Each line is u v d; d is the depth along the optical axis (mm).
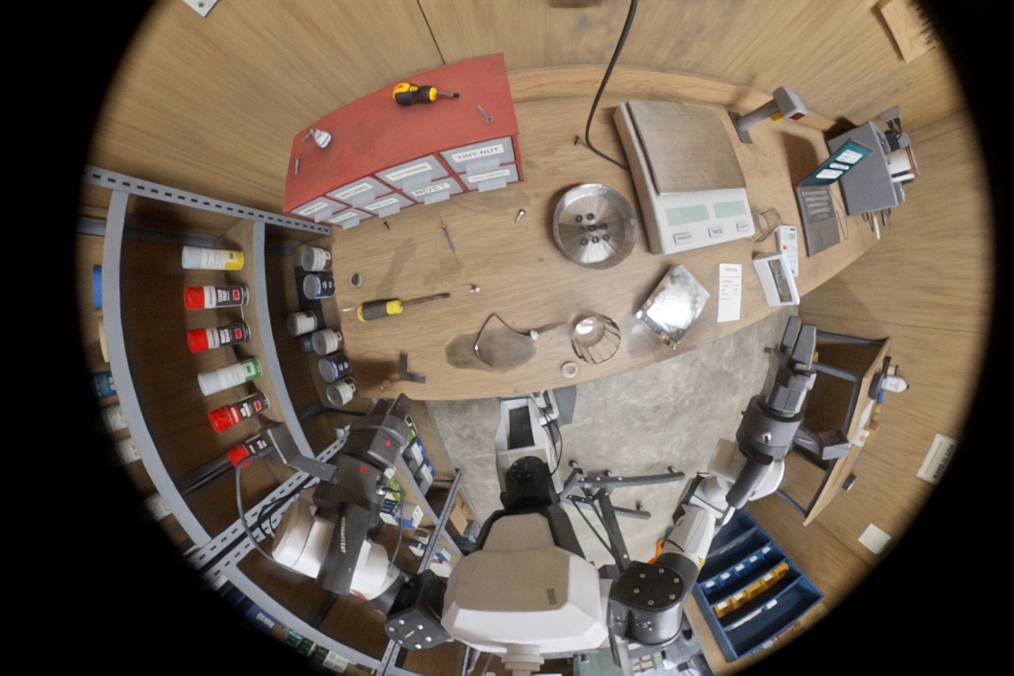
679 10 196
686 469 1200
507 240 395
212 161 181
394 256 394
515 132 246
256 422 329
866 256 605
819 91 258
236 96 126
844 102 242
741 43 226
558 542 217
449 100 250
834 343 861
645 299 388
